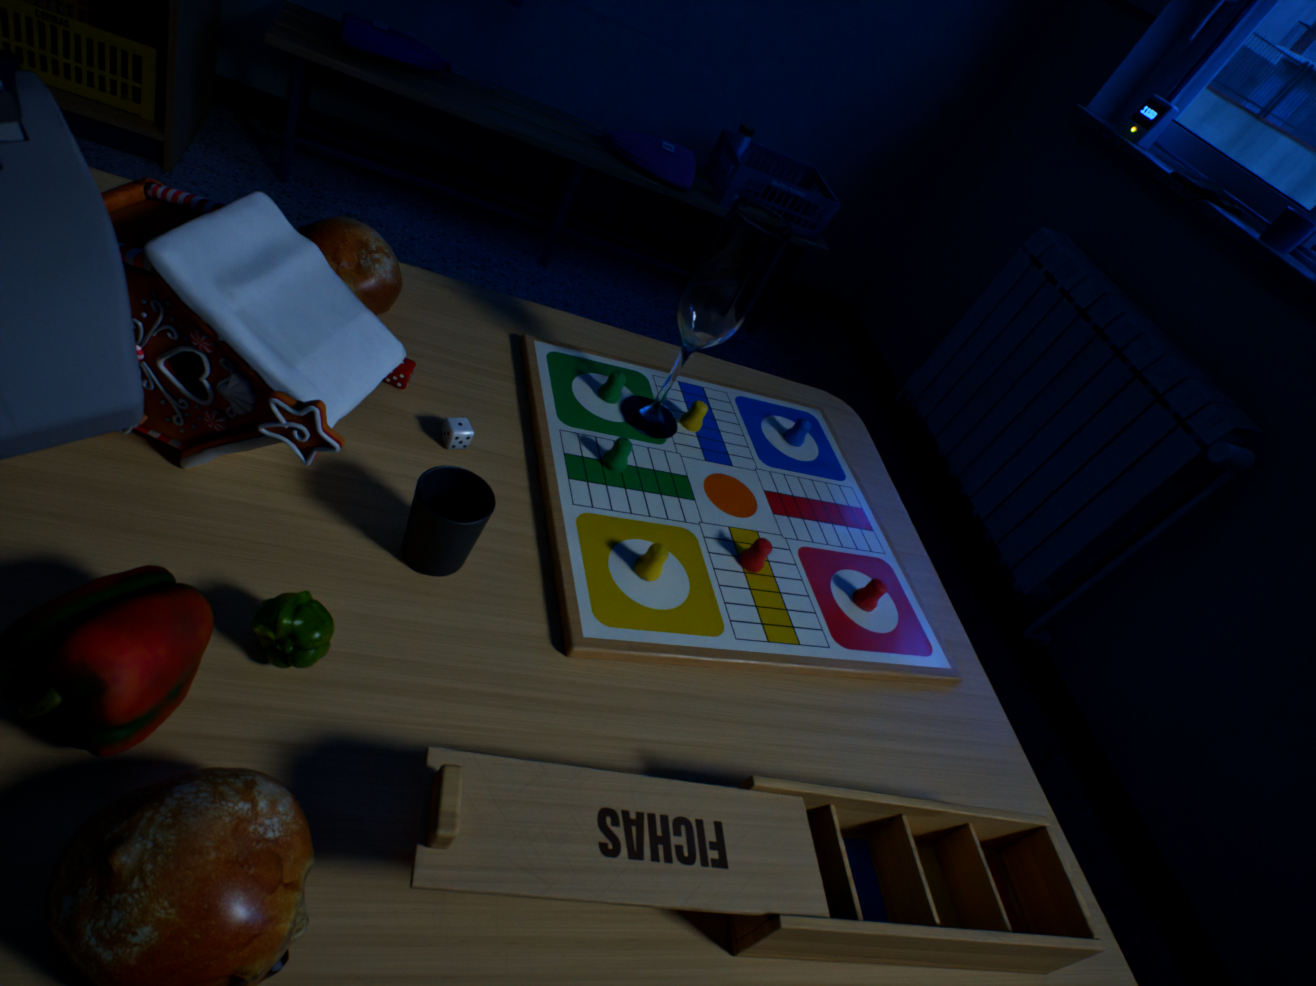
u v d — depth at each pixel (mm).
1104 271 2011
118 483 494
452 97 2053
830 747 586
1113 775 1717
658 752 522
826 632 652
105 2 1978
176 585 399
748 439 806
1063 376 1902
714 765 533
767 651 609
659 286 2610
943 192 2644
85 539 461
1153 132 1989
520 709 502
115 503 484
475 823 393
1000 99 2487
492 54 2248
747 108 2439
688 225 2694
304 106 2207
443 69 2072
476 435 661
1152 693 1687
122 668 352
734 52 2320
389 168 2160
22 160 233
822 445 858
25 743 379
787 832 464
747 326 2645
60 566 444
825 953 456
